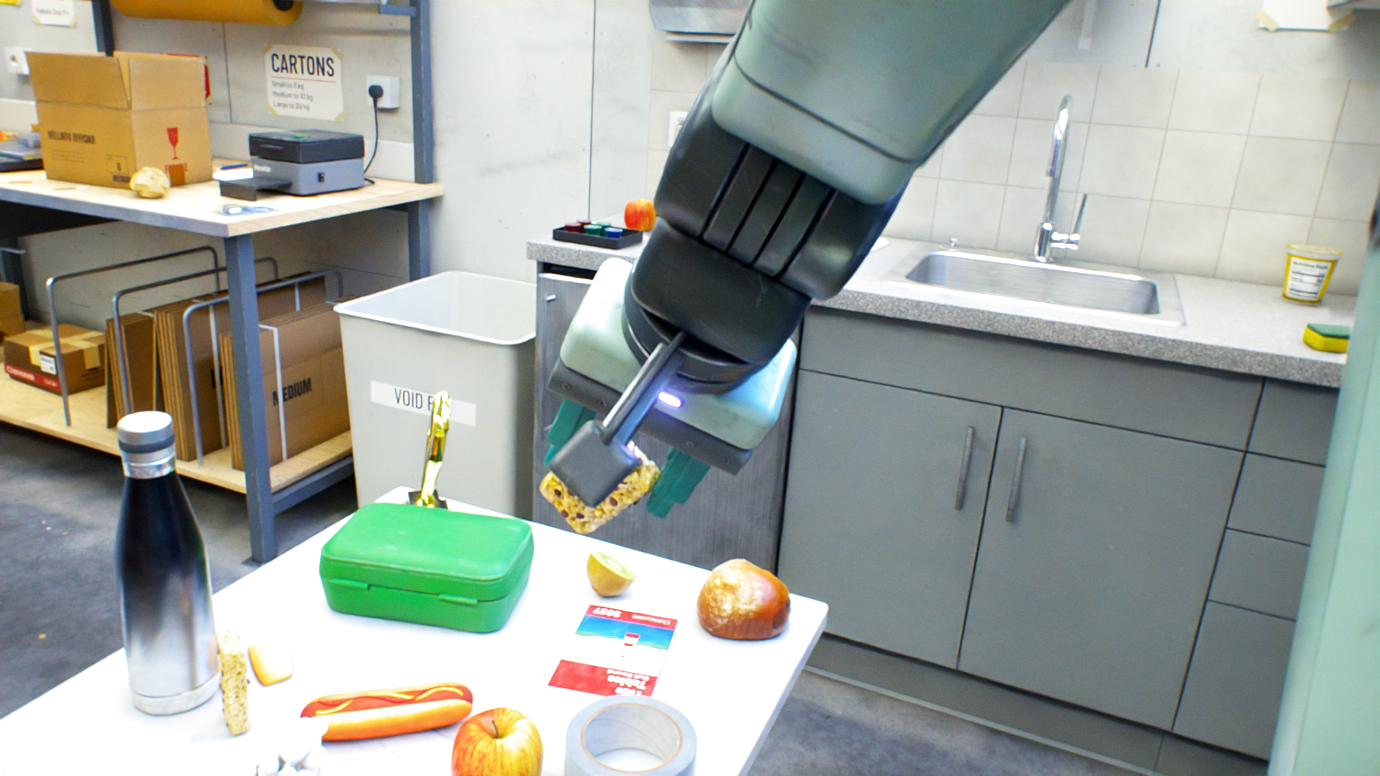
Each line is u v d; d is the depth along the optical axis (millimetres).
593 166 2666
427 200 2863
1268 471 1648
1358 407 70
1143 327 1673
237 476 2606
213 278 3403
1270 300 1920
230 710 846
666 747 848
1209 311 1807
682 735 818
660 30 2481
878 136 252
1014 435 1813
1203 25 1991
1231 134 2013
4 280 3903
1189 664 1799
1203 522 1714
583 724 825
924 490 1916
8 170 2687
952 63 217
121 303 3643
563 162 2701
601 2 2528
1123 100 2079
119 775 808
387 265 3062
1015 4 195
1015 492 1797
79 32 3354
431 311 2802
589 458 349
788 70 245
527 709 911
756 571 1047
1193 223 2086
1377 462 67
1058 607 1866
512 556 1034
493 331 2860
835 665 2184
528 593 1098
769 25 235
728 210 318
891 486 1943
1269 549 1680
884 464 1937
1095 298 2094
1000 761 1962
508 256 2862
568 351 416
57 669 2095
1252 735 1777
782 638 1039
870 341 1881
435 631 1021
